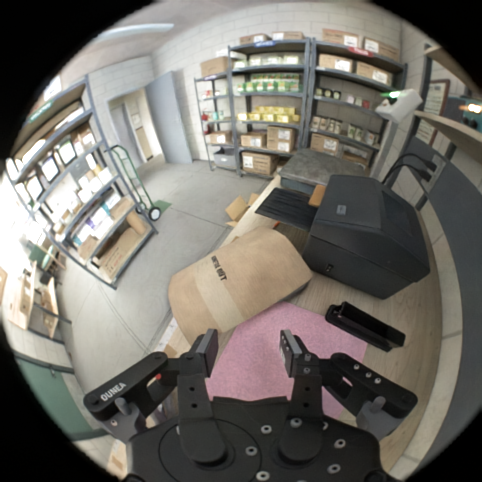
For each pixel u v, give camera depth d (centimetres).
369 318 22.7
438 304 26.2
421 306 27.3
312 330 27.7
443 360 14.8
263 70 102.7
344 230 21.7
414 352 20.7
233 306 26.5
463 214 11.8
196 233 160.5
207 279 27.9
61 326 70.9
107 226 99.7
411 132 29.5
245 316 26.2
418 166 29.4
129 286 122.9
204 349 7.8
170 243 153.6
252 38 52.9
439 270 32.8
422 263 16.7
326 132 122.6
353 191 26.4
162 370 5.4
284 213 34.5
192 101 168.7
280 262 30.3
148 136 287.4
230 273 28.5
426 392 12.0
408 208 24.5
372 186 25.9
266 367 23.8
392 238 18.1
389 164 100.6
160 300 117.5
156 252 147.0
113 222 105.1
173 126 201.3
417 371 17.3
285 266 30.1
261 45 57.7
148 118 250.5
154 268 135.9
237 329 28.1
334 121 115.2
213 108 175.3
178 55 83.3
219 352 25.6
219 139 190.2
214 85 137.7
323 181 45.2
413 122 25.7
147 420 13.0
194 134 229.6
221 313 25.9
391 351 22.7
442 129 14.6
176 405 17.6
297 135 164.8
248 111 167.5
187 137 239.6
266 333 27.7
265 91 107.1
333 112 127.1
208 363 7.6
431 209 43.0
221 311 26.0
